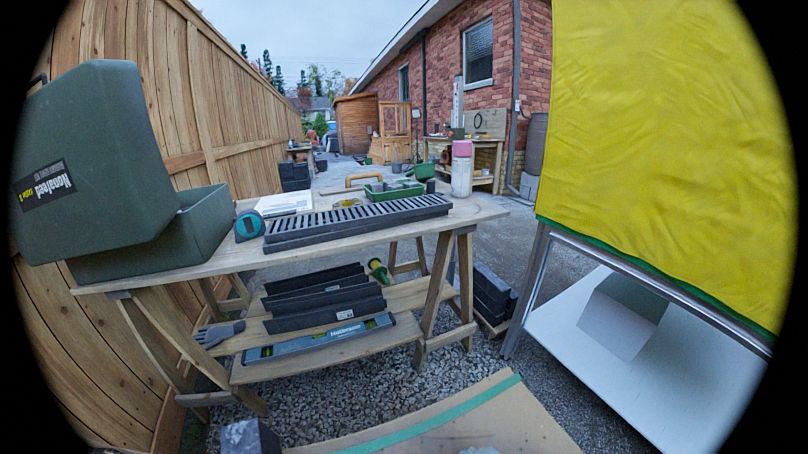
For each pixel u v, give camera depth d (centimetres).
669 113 27.2
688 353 48.7
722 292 20.3
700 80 19.6
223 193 56.1
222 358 88.4
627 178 38.4
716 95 17.6
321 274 107.0
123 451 11.6
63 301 23.6
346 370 90.0
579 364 62.2
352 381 85.1
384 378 86.8
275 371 63.5
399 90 633.6
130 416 31.0
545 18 243.1
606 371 56.7
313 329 82.0
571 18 38.7
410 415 28.7
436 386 82.4
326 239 50.2
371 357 96.8
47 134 10.8
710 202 22.7
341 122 847.6
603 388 51.5
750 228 15.6
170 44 77.8
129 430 27.4
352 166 625.3
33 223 12.2
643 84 30.3
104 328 36.1
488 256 174.1
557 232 59.7
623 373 53.7
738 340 15.6
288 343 72.6
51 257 16.2
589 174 46.2
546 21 245.9
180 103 95.7
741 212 17.2
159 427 39.0
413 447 24.1
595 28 34.6
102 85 14.3
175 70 87.0
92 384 23.4
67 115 12.3
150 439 33.1
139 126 23.1
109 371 31.7
